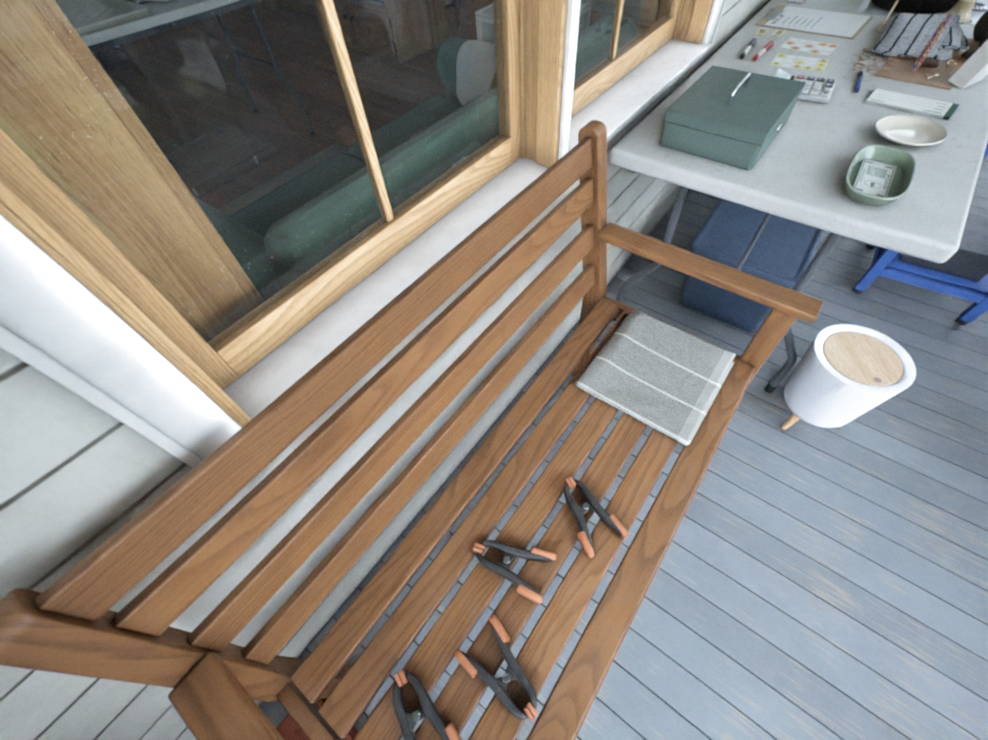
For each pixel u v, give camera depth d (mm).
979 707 1036
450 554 865
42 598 448
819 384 1258
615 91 1281
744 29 1589
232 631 647
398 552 872
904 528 1265
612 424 1501
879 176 1005
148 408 507
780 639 1119
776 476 1368
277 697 760
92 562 465
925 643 1108
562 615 795
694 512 1314
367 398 693
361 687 745
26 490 461
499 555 860
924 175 1014
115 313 448
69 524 512
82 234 475
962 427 1441
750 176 1048
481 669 734
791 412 1497
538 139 1013
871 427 1453
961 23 1494
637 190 1634
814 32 1527
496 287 863
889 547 1237
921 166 1036
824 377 1231
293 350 748
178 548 654
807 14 1625
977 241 1590
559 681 738
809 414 1350
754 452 1418
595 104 1238
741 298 1614
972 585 1178
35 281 380
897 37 1390
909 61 1348
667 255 1040
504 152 1017
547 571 839
